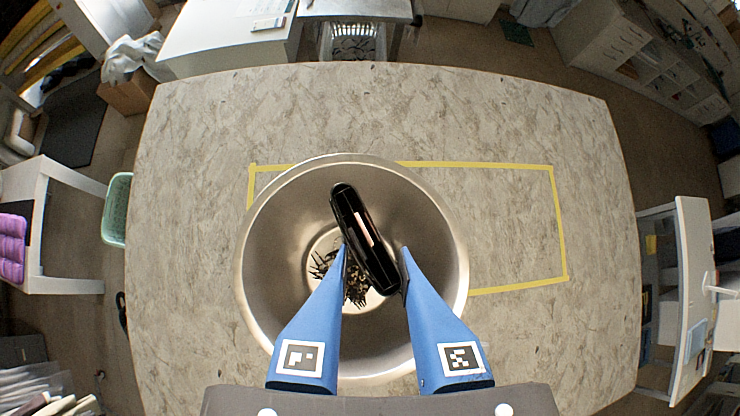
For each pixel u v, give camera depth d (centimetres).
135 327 54.2
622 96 228.5
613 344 73.2
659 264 167.4
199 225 63.7
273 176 69.2
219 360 57.5
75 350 104.9
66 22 63.3
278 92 74.1
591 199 82.2
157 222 61.7
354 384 31.9
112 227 103.9
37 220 65.9
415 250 55.2
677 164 228.9
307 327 10.2
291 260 55.6
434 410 6.8
